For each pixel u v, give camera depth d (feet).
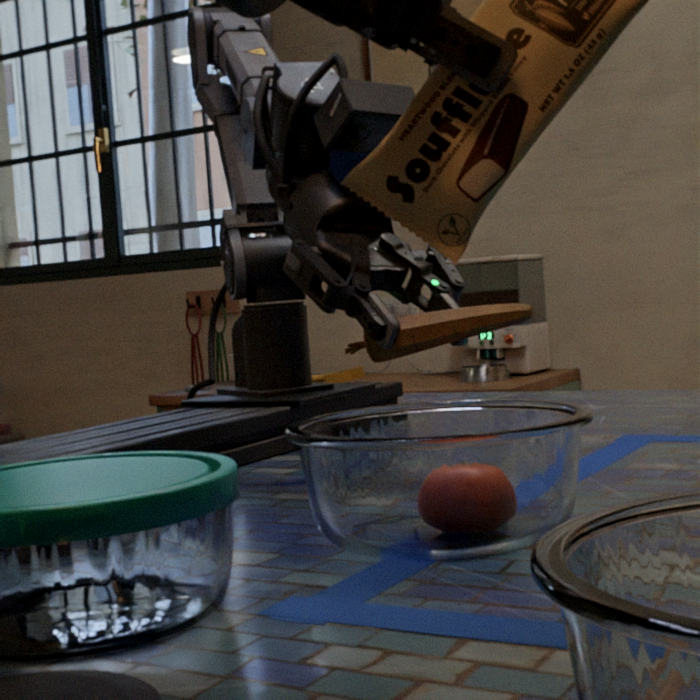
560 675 1.259
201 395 9.459
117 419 12.218
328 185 2.728
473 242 9.855
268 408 3.238
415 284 2.665
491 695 1.213
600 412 3.604
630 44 8.999
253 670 1.349
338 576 1.765
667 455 2.686
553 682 1.239
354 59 10.318
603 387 9.355
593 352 9.374
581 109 9.252
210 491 1.521
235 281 3.362
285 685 1.289
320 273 2.507
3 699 1.230
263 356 3.394
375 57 10.170
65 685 1.264
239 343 3.549
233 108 3.763
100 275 12.191
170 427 2.886
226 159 3.655
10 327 12.962
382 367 10.439
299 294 3.428
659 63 8.893
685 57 8.786
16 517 1.386
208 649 1.443
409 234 10.176
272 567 1.854
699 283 8.876
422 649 1.383
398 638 1.433
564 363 9.514
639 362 9.179
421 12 1.497
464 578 1.700
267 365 3.393
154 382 11.899
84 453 2.487
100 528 1.404
